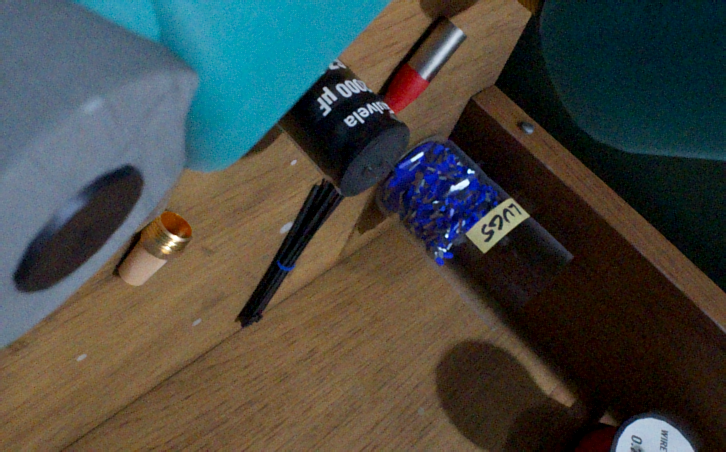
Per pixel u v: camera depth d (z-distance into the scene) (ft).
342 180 0.726
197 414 1.470
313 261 1.613
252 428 1.482
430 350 1.716
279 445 1.475
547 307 1.688
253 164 0.976
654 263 1.320
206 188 0.930
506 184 1.552
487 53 1.343
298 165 1.096
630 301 1.431
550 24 0.177
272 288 1.424
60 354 1.004
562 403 1.722
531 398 1.708
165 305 1.156
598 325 1.563
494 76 1.501
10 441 1.123
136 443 1.400
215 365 1.547
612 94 0.165
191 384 1.506
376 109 0.723
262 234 1.224
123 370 1.256
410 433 1.569
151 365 1.351
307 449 1.485
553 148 1.451
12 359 0.906
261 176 1.027
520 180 1.505
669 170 1.386
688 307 1.305
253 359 1.579
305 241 1.331
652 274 1.336
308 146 0.742
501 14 1.229
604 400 1.707
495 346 1.774
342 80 0.734
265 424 1.495
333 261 1.753
